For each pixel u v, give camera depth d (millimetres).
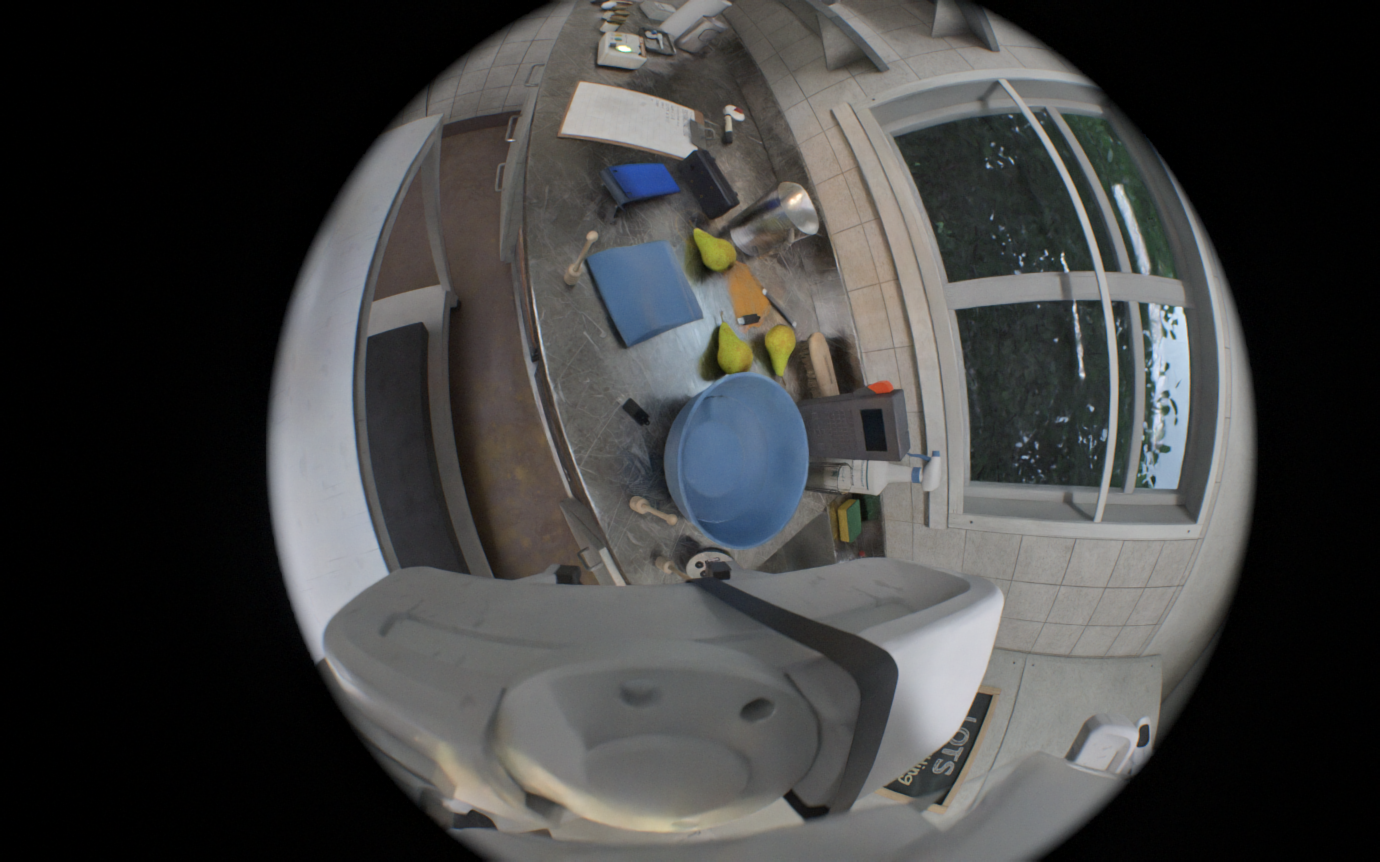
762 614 60
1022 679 477
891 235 496
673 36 245
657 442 417
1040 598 510
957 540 658
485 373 786
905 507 739
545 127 197
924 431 639
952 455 589
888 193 451
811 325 677
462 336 694
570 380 325
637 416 386
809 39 260
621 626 61
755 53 362
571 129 228
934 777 338
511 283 803
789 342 532
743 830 311
